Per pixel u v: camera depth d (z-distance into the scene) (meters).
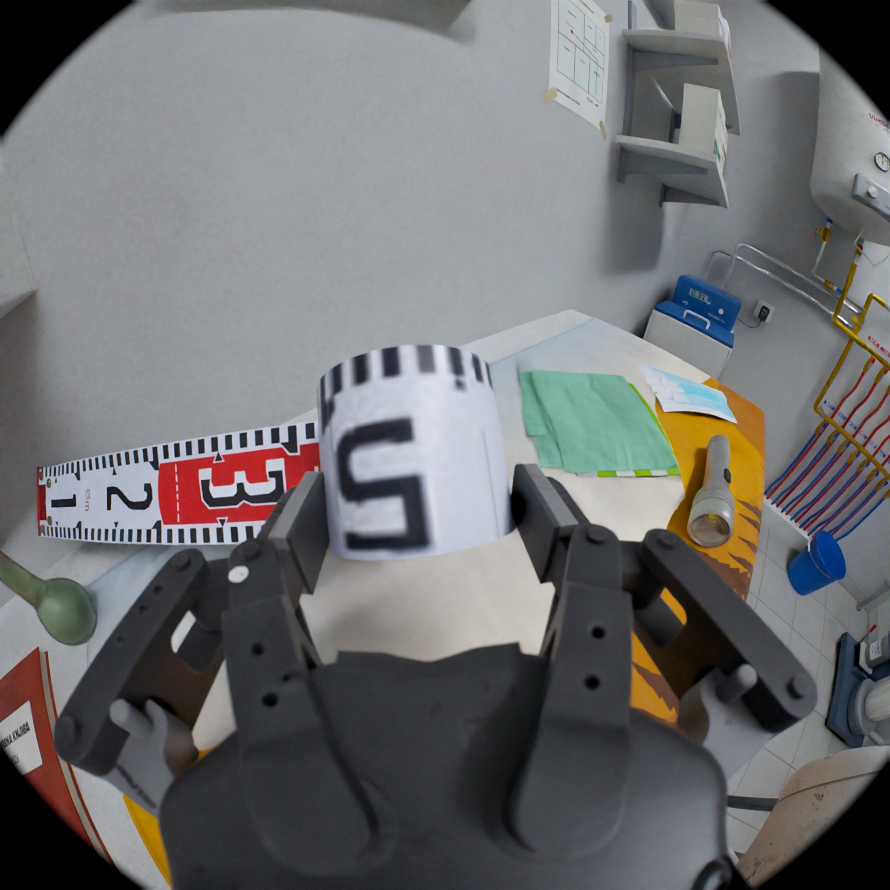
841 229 0.354
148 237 0.131
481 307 0.445
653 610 0.064
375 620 0.181
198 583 0.050
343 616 0.181
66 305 0.100
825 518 0.821
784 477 1.001
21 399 0.089
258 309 0.238
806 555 0.782
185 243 0.157
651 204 0.642
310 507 0.083
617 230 0.590
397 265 0.313
